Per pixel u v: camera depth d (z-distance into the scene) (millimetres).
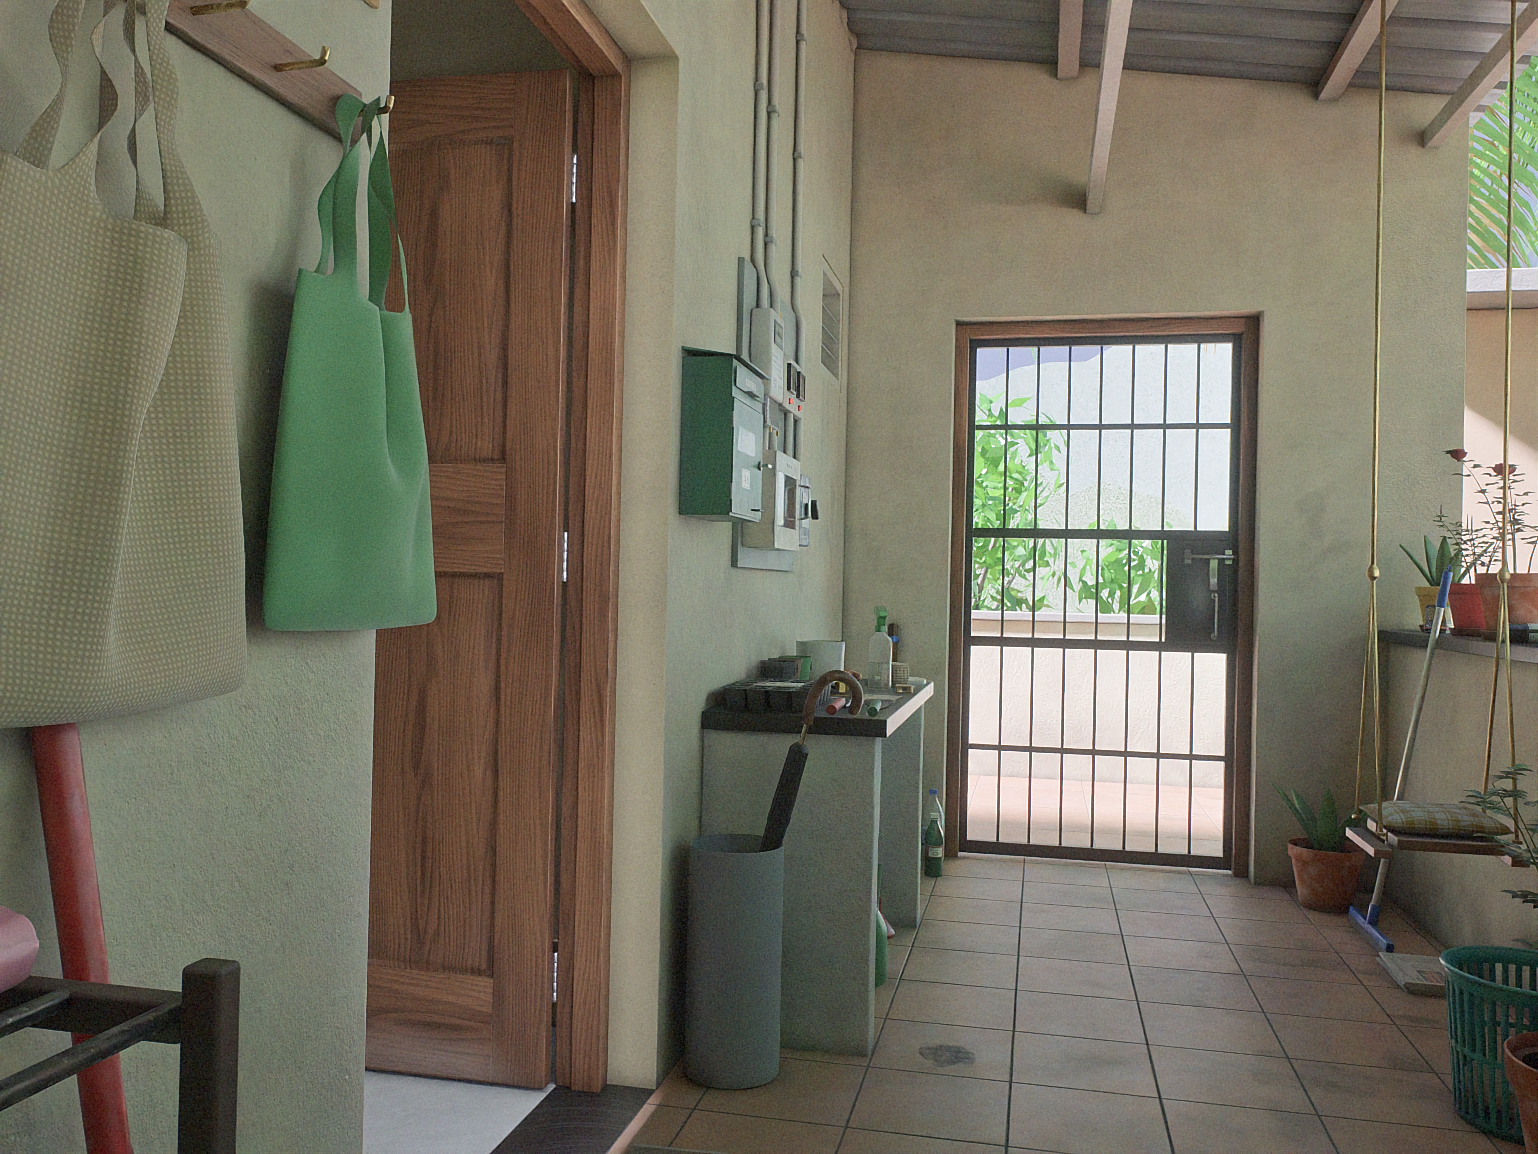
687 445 2525
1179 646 4535
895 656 4543
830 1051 2667
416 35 2665
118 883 1004
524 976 2434
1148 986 3166
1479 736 3336
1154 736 7164
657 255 2477
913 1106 2399
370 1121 2280
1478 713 3347
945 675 4554
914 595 4582
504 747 2449
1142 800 6606
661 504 2468
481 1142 2205
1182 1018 2932
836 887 2670
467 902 2466
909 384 4596
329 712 1298
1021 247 4513
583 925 2439
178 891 1075
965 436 4652
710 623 2789
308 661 1259
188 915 1088
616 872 2478
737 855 2459
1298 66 4237
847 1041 2659
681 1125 2293
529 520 2444
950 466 4561
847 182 4554
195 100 1076
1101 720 7230
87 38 954
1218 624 4506
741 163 2984
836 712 2761
